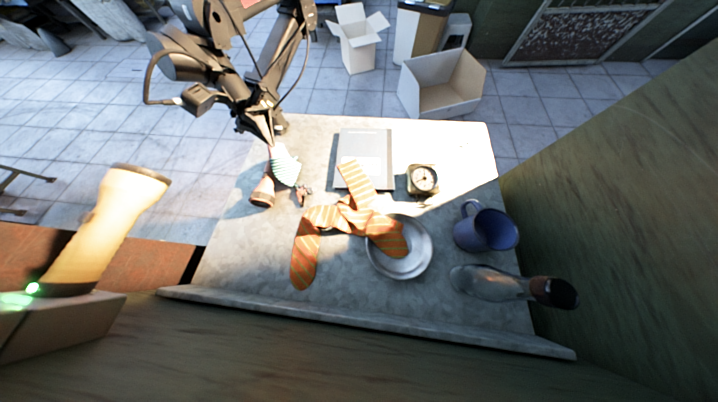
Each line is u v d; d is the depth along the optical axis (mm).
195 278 363
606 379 211
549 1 1312
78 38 2445
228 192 1337
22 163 1549
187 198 1331
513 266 345
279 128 496
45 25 2377
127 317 218
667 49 1659
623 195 238
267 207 413
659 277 203
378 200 415
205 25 269
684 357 183
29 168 1522
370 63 1801
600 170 264
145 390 117
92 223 176
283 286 349
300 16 401
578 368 232
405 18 1512
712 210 175
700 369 174
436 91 1682
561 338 294
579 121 1464
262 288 349
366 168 434
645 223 217
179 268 397
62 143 1627
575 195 293
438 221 388
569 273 291
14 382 111
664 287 199
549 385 183
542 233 342
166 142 1575
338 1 1775
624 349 224
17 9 2239
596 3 1412
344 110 1639
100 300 167
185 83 1916
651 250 210
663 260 201
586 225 275
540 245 344
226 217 415
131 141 1599
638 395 185
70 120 1753
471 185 420
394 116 1580
